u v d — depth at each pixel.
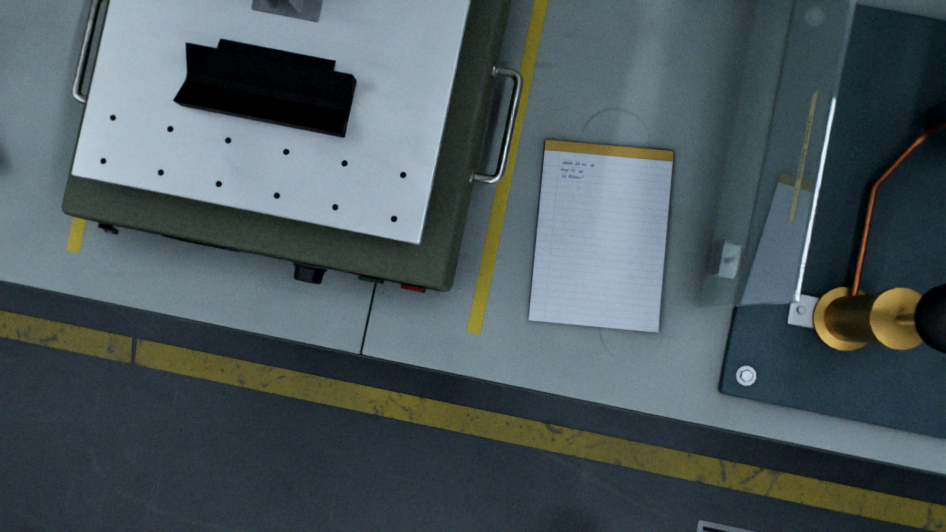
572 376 1.219
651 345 1.218
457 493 2.009
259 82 1.063
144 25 1.077
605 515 1.997
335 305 1.233
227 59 1.053
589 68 1.238
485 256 1.230
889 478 1.983
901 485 1.982
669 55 1.235
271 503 2.020
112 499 2.031
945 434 1.189
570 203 1.226
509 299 1.226
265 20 1.073
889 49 1.215
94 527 2.029
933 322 0.886
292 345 2.035
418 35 1.067
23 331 2.053
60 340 2.050
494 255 1.229
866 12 1.218
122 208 1.124
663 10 1.239
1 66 1.262
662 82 1.234
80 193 1.126
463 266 1.230
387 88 1.065
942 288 0.892
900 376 1.194
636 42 1.238
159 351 2.042
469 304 1.227
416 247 1.111
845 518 1.982
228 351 2.039
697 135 1.229
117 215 1.123
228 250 1.241
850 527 1.981
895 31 1.216
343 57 1.068
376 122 1.064
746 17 1.235
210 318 1.237
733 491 1.992
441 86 1.063
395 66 1.066
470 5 1.123
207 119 1.070
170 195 1.123
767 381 1.199
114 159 1.071
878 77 1.214
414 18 1.068
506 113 1.238
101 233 1.247
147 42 1.076
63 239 1.248
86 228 1.248
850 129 1.212
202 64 1.061
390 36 1.068
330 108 1.062
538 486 2.004
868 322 1.024
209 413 2.033
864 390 1.195
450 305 1.228
